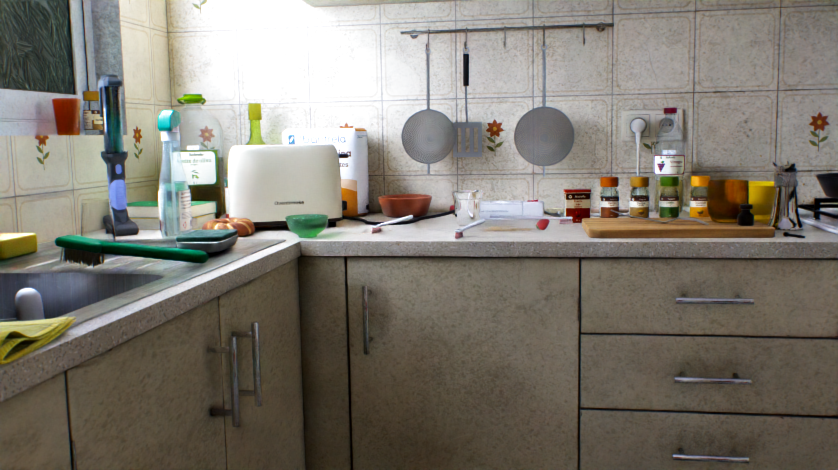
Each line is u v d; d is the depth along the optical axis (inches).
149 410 40.46
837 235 61.40
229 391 50.56
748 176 80.72
